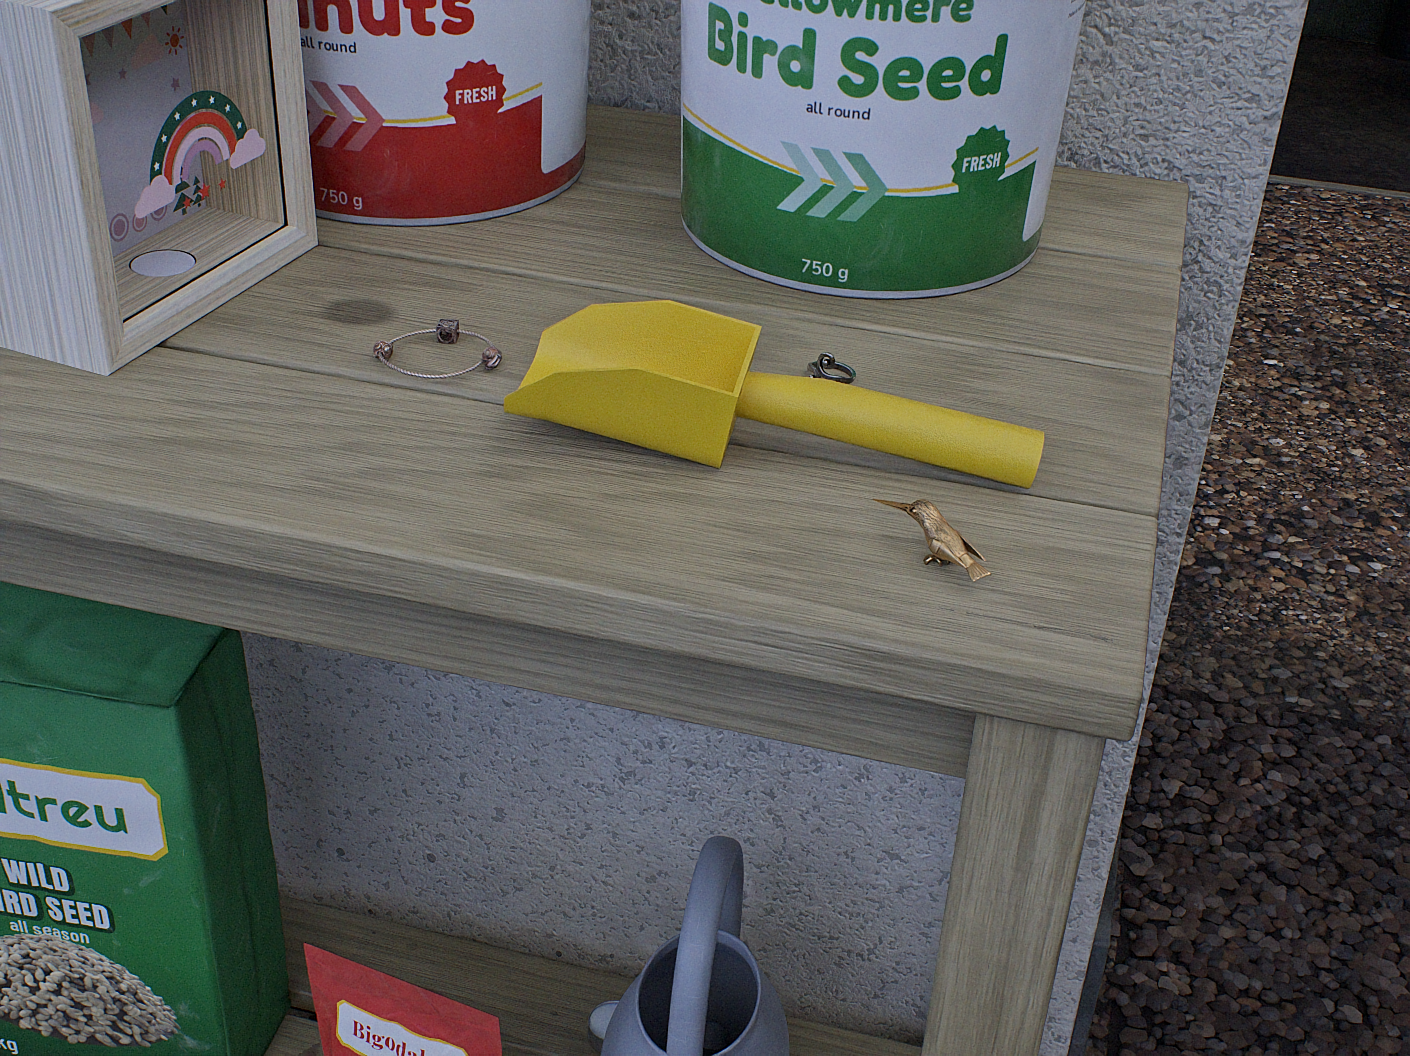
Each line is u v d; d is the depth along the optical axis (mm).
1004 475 658
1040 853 617
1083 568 624
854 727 661
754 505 651
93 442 670
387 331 758
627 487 658
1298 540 2248
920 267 796
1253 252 3024
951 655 578
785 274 807
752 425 701
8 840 1117
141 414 690
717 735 1252
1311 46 4043
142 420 686
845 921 1313
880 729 658
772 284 814
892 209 778
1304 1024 1561
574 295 796
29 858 1123
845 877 1290
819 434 666
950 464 661
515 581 608
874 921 1306
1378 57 3993
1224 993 1595
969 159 772
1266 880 1713
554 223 864
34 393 700
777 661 596
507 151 850
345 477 656
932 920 1289
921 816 1240
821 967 1346
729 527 637
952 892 638
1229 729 1917
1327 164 3400
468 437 684
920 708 648
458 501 645
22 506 652
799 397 659
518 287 801
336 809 1398
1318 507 2319
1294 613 2110
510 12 812
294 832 1426
